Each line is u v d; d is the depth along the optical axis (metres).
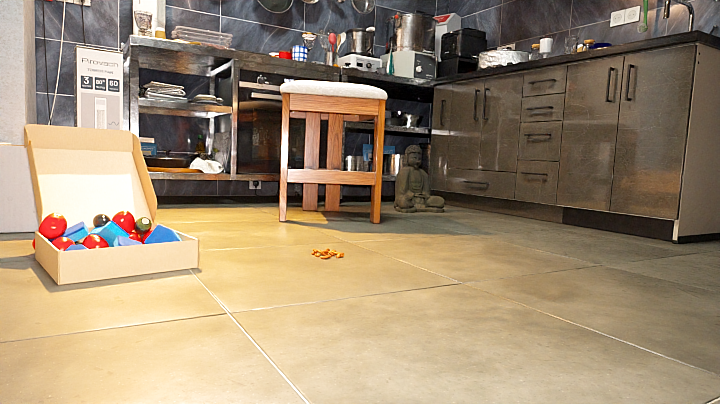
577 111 2.399
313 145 2.583
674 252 1.816
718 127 2.104
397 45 3.466
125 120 2.893
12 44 2.065
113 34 2.851
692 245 2.011
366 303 1.008
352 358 0.730
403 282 1.193
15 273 1.116
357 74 3.052
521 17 3.432
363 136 3.805
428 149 3.745
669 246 1.956
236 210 2.499
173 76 3.045
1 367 0.650
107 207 1.416
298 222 2.162
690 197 2.044
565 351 0.796
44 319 0.833
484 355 0.765
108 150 1.553
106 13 2.822
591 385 0.676
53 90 2.729
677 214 2.005
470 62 3.526
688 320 0.992
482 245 1.780
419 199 2.832
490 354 0.770
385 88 3.779
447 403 0.608
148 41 2.422
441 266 1.394
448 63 3.553
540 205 2.673
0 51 2.046
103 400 0.577
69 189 1.389
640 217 2.197
